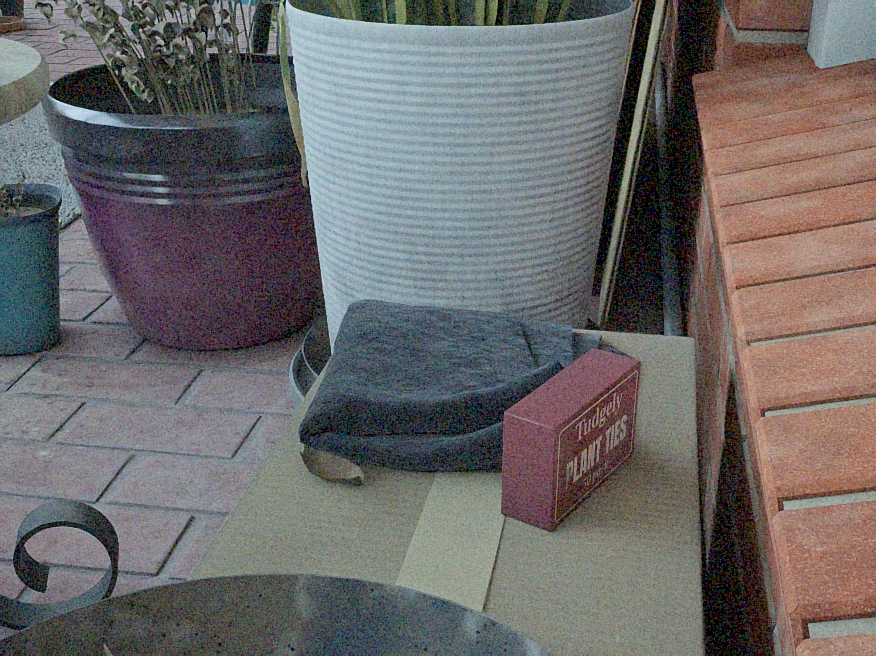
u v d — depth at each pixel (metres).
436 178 1.002
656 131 2.535
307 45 1.020
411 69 0.960
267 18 1.658
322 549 0.661
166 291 1.407
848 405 0.479
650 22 1.572
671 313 1.533
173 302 1.417
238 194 1.341
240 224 1.363
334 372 0.795
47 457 1.230
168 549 1.074
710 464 1.064
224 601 0.560
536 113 0.987
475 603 0.613
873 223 0.647
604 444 0.711
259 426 1.298
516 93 0.971
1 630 0.970
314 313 1.593
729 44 1.154
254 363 1.443
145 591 0.551
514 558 0.653
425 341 0.850
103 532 0.948
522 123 0.986
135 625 0.548
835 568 0.375
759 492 0.729
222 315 1.432
